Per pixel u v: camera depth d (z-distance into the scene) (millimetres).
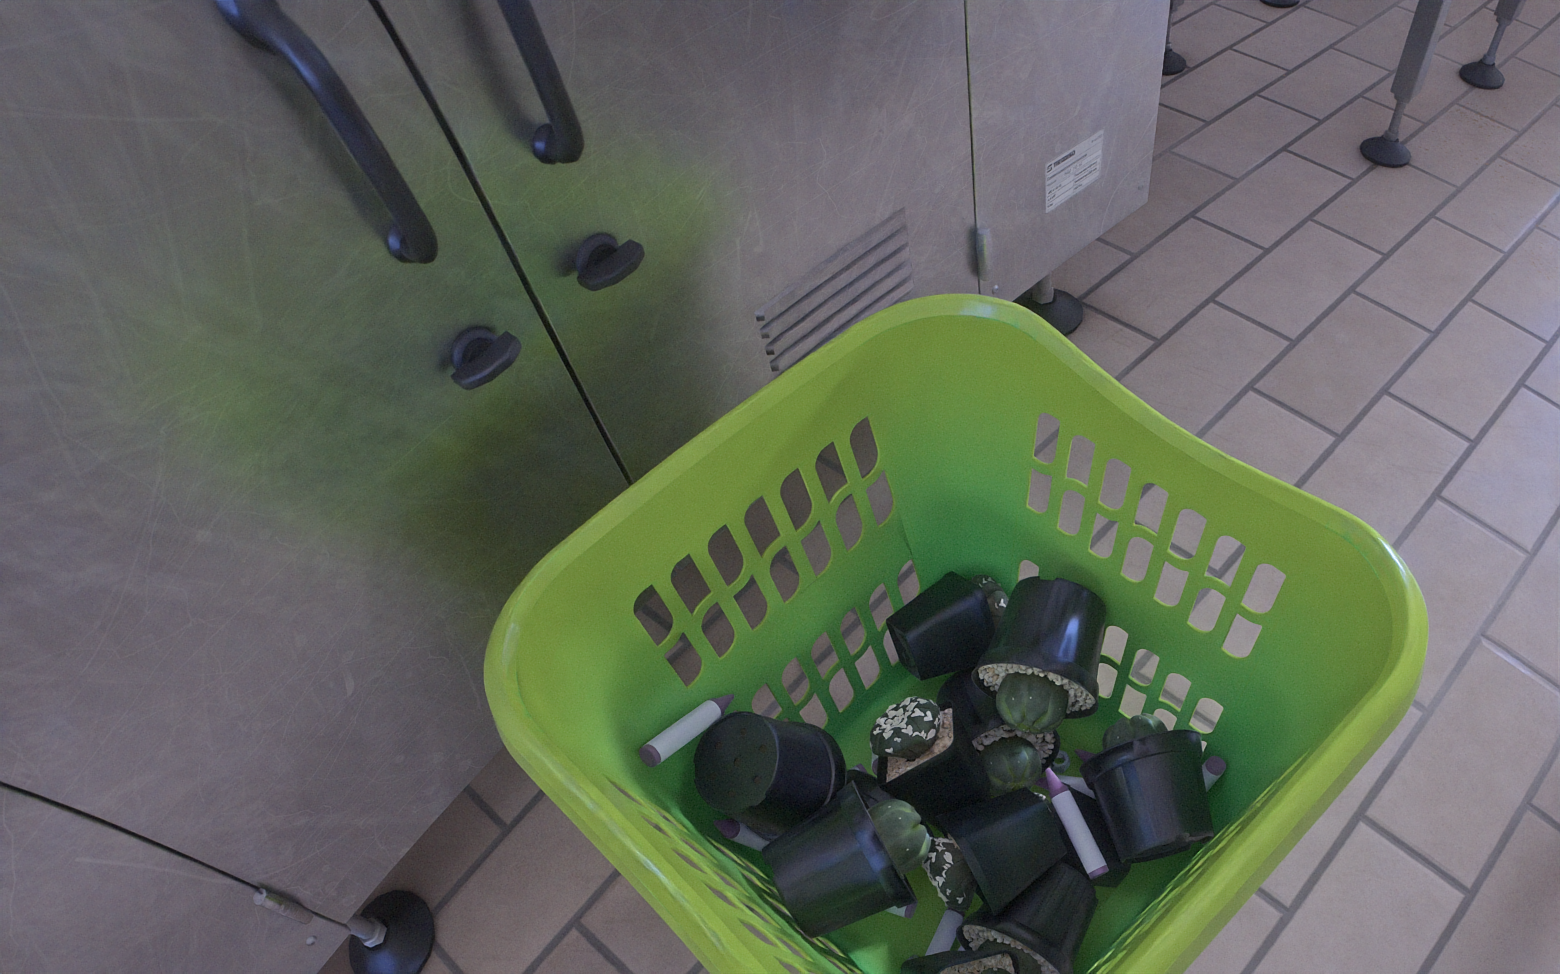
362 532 444
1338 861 799
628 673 577
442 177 356
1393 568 477
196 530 361
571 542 488
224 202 298
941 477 678
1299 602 555
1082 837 708
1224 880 419
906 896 625
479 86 342
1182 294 1044
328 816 537
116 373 302
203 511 359
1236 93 1225
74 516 317
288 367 354
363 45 303
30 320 278
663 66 403
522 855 803
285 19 270
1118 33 655
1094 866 705
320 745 501
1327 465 950
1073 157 732
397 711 542
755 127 476
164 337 307
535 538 557
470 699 593
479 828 812
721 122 455
